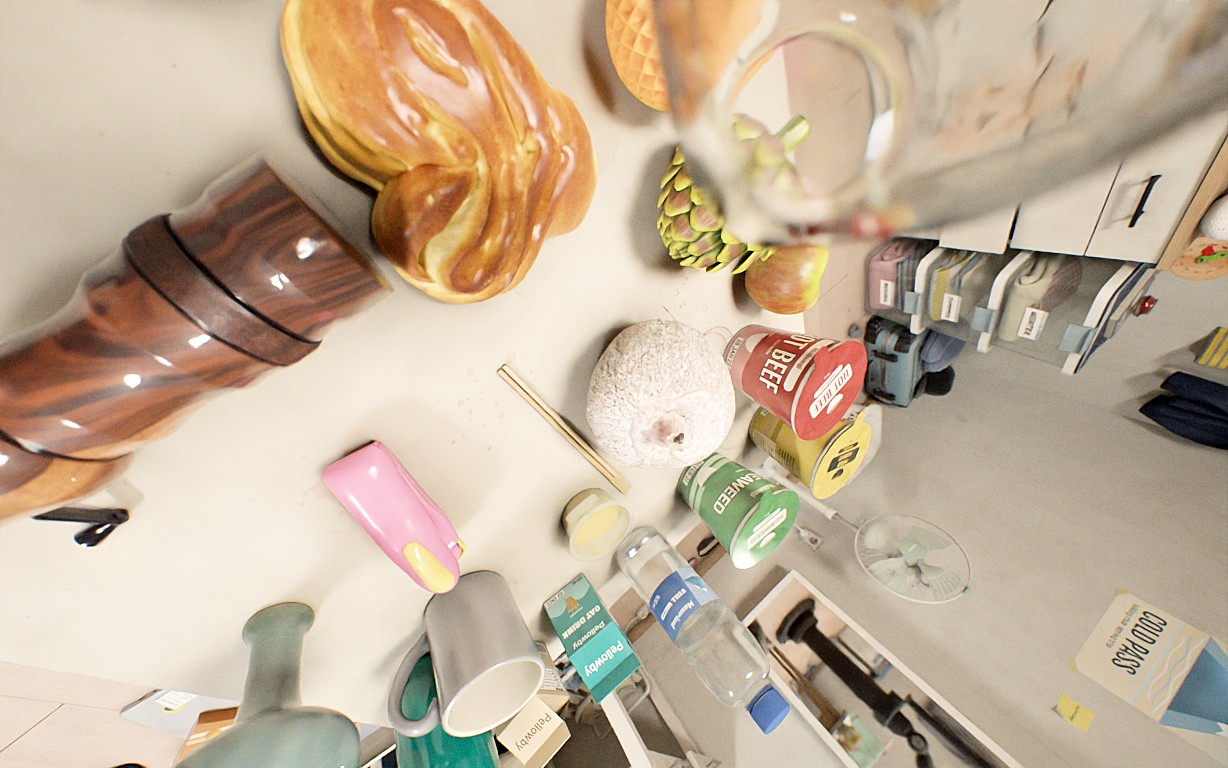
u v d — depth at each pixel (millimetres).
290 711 214
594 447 385
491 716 330
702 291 373
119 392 155
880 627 1673
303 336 180
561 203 230
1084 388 1883
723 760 1592
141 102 166
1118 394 1792
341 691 349
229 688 294
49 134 158
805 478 446
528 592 423
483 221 211
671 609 395
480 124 188
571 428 356
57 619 224
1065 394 1966
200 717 1016
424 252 215
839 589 1818
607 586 497
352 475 241
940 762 1293
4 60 146
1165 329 1534
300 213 154
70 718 889
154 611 247
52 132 158
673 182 272
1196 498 1554
